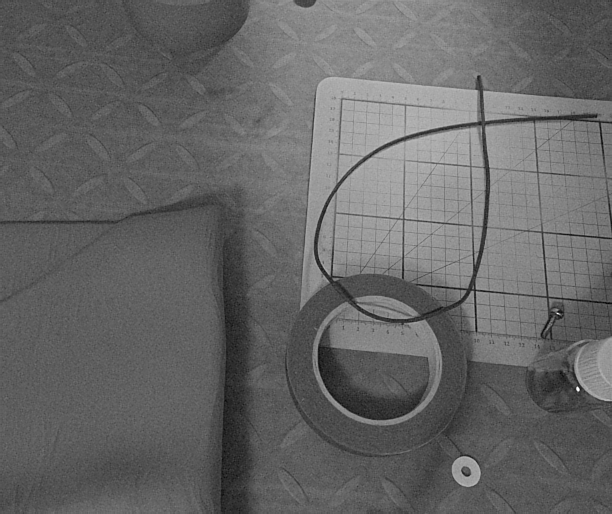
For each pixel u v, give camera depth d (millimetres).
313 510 414
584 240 499
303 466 424
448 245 490
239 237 483
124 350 433
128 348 433
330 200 495
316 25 566
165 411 409
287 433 431
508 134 532
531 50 570
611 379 366
